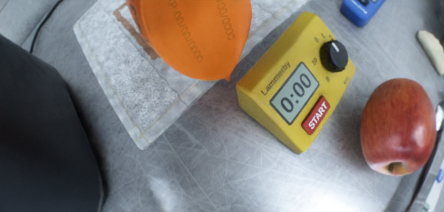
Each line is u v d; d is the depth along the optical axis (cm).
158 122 16.9
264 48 18.2
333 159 14.3
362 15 16.1
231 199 14.6
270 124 13.8
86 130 18.3
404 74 15.2
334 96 13.8
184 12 9.5
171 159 16.2
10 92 8.9
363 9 16.3
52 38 25.0
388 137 9.4
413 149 8.0
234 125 16.4
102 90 19.4
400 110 9.0
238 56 13.5
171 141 16.7
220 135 16.3
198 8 10.0
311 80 13.3
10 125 7.7
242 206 14.3
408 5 17.9
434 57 13.9
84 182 12.7
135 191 15.7
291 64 13.0
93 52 21.0
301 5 18.9
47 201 8.8
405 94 9.1
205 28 11.1
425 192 9.0
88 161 14.2
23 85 10.9
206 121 16.8
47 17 27.5
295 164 14.7
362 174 13.4
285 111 12.8
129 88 18.5
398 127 8.8
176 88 17.7
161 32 9.3
